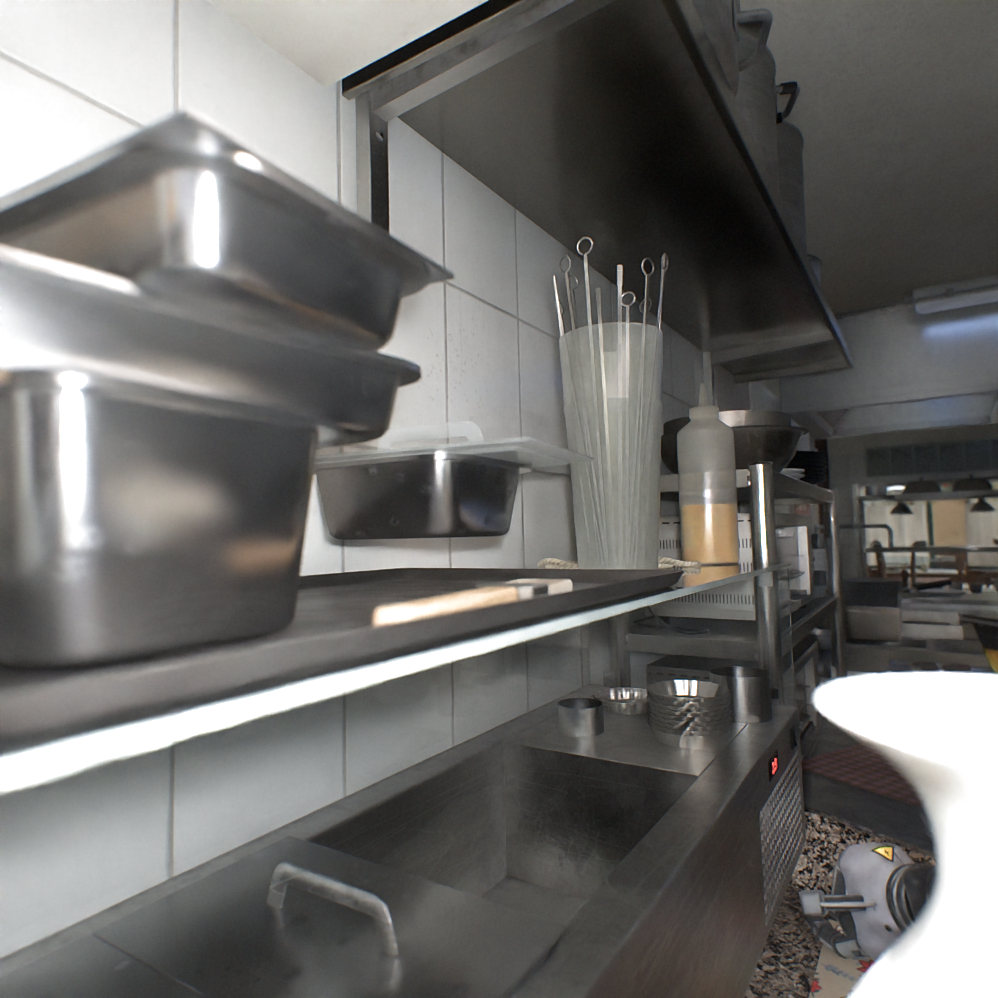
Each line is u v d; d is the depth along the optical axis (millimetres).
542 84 816
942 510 9999
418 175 907
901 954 254
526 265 1147
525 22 685
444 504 539
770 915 764
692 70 798
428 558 881
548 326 1204
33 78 514
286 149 717
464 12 666
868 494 5365
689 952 528
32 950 438
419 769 754
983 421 3538
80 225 266
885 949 584
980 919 226
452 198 972
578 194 1079
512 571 689
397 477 550
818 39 1315
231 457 287
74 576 238
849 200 1957
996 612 4477
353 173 801
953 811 227
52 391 232
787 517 1422
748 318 1729
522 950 413
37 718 165
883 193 1922
